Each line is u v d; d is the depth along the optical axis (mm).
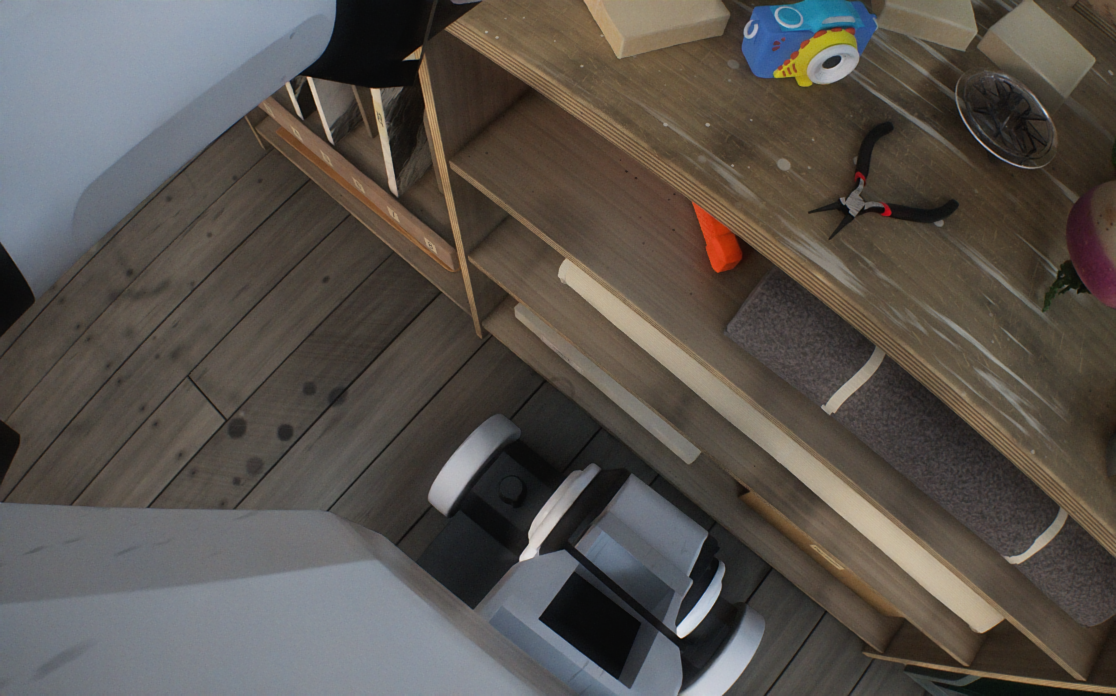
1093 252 368
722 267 729
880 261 450
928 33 521
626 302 744
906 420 621
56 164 125
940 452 613
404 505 1250
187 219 1430
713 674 995
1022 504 594
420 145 983
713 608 1021
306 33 184
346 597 83
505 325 1284
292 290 1384
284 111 1095
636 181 786
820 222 457
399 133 900
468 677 83
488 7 510
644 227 766
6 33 108
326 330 1358
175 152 165
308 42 190
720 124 481
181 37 142
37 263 133
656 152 470
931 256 454
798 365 653
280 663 71
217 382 1309
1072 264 415
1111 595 566
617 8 481
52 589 61
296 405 1303
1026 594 642
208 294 1372
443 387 1335
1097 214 366
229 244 1413
